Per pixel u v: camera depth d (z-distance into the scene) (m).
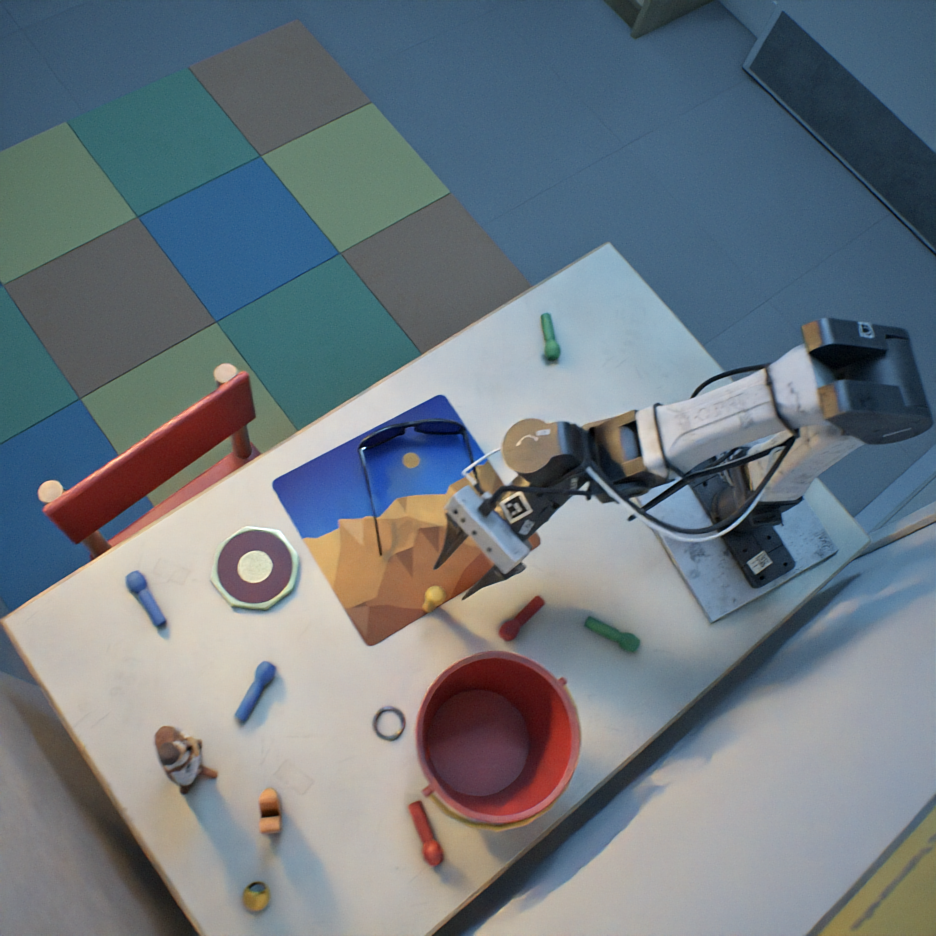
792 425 0.780
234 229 1.786
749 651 1.082
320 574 1.036
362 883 0.929
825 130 2.078
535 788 0.915
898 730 0.618
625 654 1.056
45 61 1.872
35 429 1.583
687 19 2.200
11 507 1.529
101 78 1.877
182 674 0.975
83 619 0.980
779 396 0.754
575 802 0.989
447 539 0.948
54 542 1.519
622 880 0.756
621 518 1.117
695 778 0.883
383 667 1.010
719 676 1.065
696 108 2.095
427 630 1.032
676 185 2.002
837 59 1.943
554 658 1.042
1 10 1.904
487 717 1.004
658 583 1.094
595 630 1.050
